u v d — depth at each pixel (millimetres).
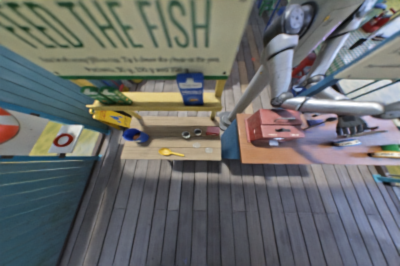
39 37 234
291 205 1223
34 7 187
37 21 206
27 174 848
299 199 1242
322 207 1213
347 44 1091
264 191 1275
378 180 1294
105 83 1505
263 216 1188
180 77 311
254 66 2015
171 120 762
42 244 936
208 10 188
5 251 759
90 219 1199
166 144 699
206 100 462
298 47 428
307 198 1244
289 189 1281
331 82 367
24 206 837
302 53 472
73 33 226
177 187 1304
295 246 1097
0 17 201
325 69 562
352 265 1042
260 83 704
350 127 475
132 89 1856
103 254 1093
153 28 215
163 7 185
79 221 1194
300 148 619
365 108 300
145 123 756
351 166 1365
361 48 1066
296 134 493
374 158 594
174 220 1187
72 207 1148
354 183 1295
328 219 1175
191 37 230
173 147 697
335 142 610
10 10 191
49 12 193
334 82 367
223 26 210
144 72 329
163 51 262
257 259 1066
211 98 465
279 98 454
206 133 678
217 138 709
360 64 287
